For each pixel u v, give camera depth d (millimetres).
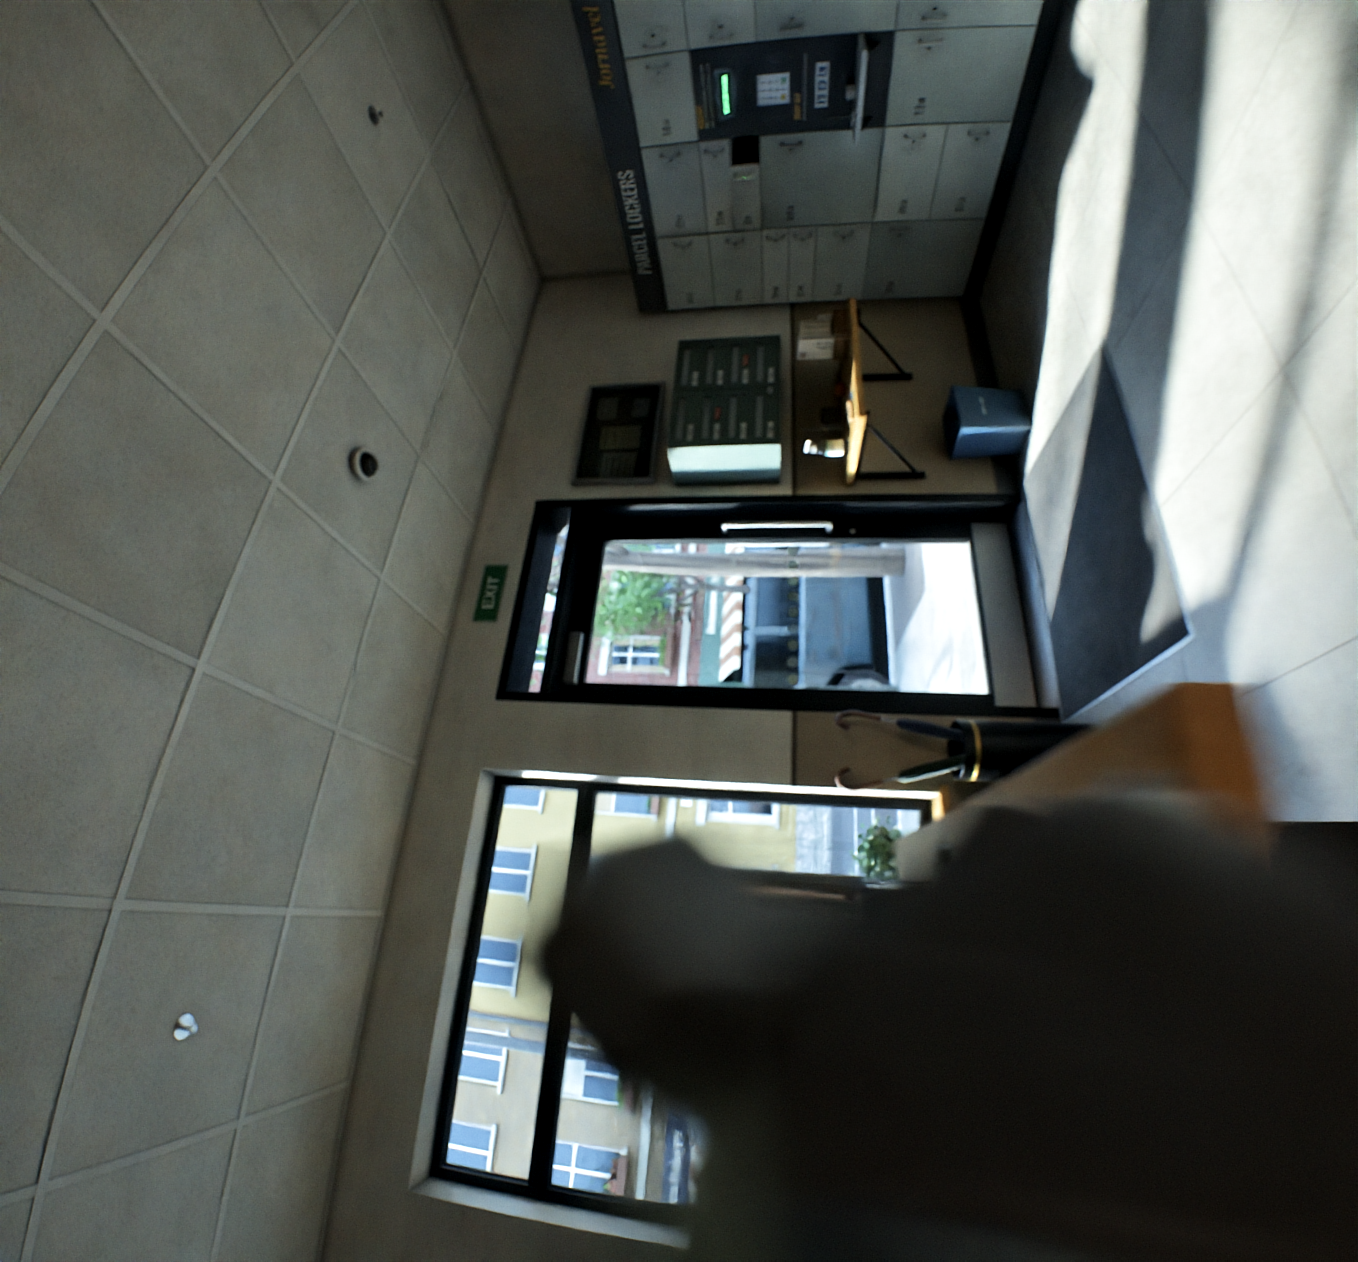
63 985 1174
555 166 3148
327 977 2016
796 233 2930
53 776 1178
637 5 2121
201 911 1534
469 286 2905
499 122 2951
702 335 3379
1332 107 965
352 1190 1962
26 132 1024
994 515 2778
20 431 1094
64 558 1197
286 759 1852
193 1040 1488
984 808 147
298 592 1895
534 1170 2043
